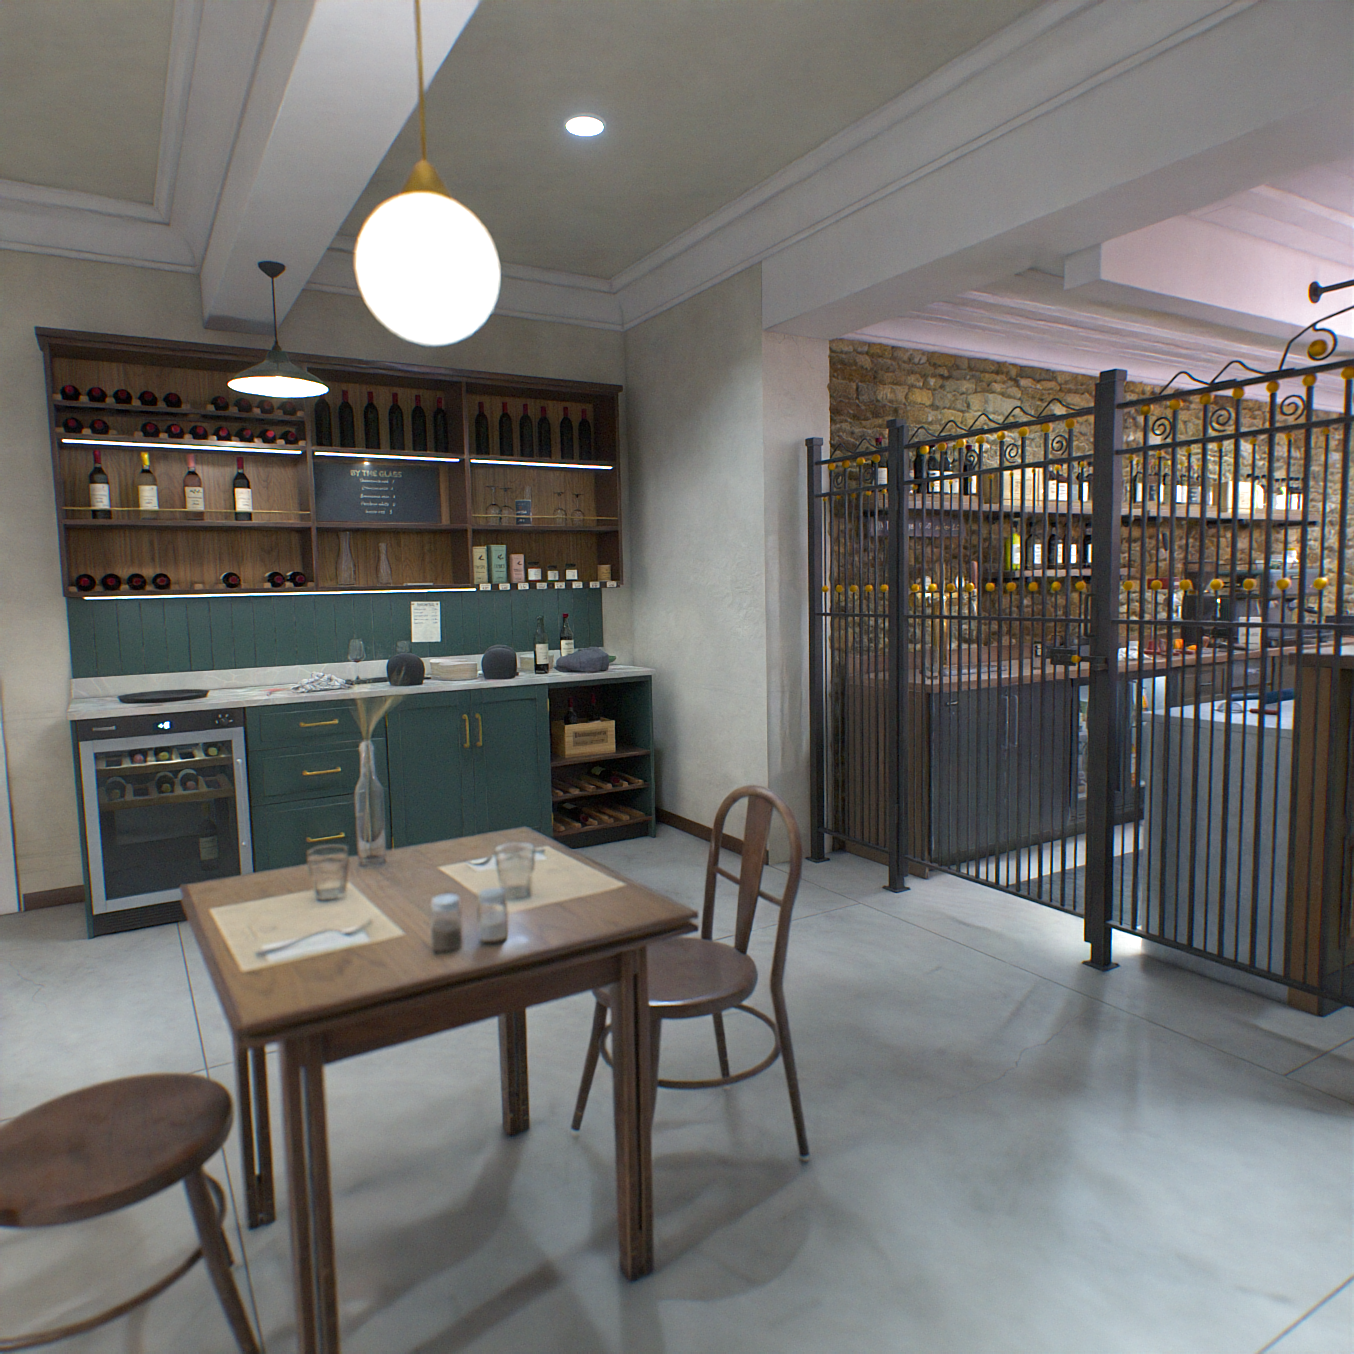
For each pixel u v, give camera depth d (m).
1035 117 3.013
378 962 1.570
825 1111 2.436
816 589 4.488
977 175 3.233
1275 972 2.998
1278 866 2.968
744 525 4.553
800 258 4.063
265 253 3.401
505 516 4.867
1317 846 2.867
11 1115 2.502
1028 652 5.351
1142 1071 2.598
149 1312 1.804
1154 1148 2.249
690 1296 1.814
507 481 5.136
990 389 5.120
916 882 4.259
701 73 3.117
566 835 4.893
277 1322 1.772
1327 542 7.121
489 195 4.048
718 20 2.826
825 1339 1.704
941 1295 1.803
